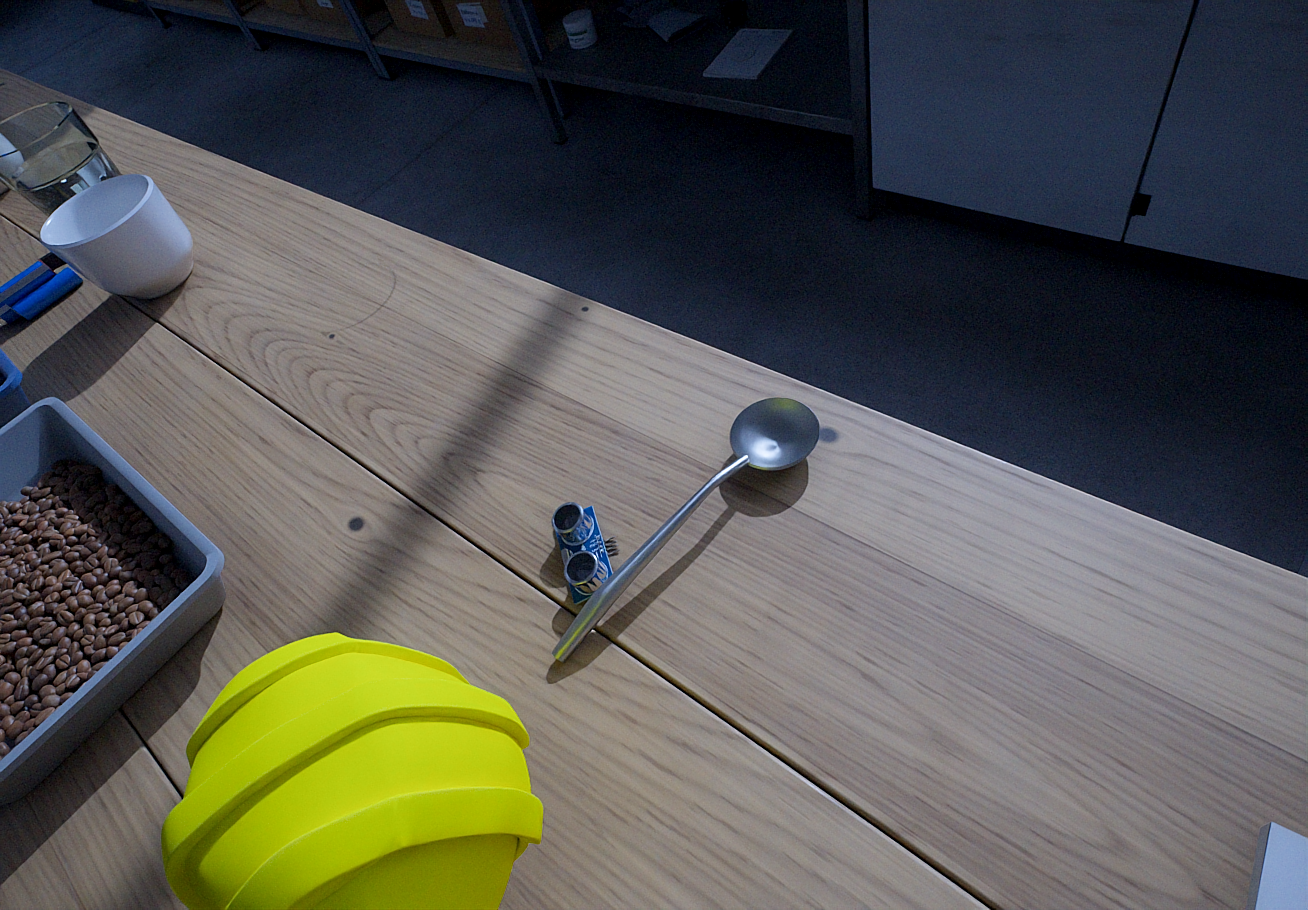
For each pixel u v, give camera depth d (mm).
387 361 478
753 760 285
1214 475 1254
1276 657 264
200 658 376
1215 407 1325
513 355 453
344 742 203
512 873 282
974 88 1414
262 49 3506
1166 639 275
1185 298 1473
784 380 390
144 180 570
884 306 1651
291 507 423
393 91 2922
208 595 371
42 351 587
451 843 214
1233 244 1336
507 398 432
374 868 195
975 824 256
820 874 258
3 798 338
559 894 274
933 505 329
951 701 280
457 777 216
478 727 235
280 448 454
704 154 2160
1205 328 1423
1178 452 1292
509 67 2462
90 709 349
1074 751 261
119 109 3506
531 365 443
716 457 372
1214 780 248
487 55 2549
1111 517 306
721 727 295
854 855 259
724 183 2056
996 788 260
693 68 1949
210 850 195
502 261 2092
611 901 269
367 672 221
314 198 628
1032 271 1608
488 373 449
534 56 2175
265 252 595
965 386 1477
